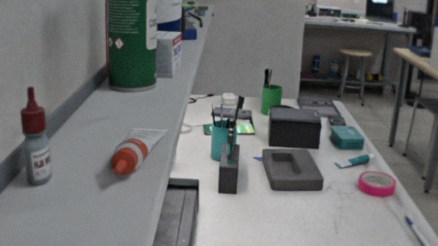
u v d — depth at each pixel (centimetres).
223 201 105.1
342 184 114.8
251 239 91.1
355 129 142.6
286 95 215.5
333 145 138.9
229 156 107.0
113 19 57.7
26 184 35.5
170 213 87.5
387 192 108.3
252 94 215.7
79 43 76.4
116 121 50.0
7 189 34.5
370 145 139.9
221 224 96.0
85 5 78.2
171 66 67.1
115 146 43.6
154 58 61.2
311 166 117.2
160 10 75.2
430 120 417.7
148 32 58.8
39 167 34.9
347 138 135.1
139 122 50.0
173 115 52.5
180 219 85.7
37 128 34.1
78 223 30.8
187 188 97.2
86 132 46.6
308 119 133.1
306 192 110.4
